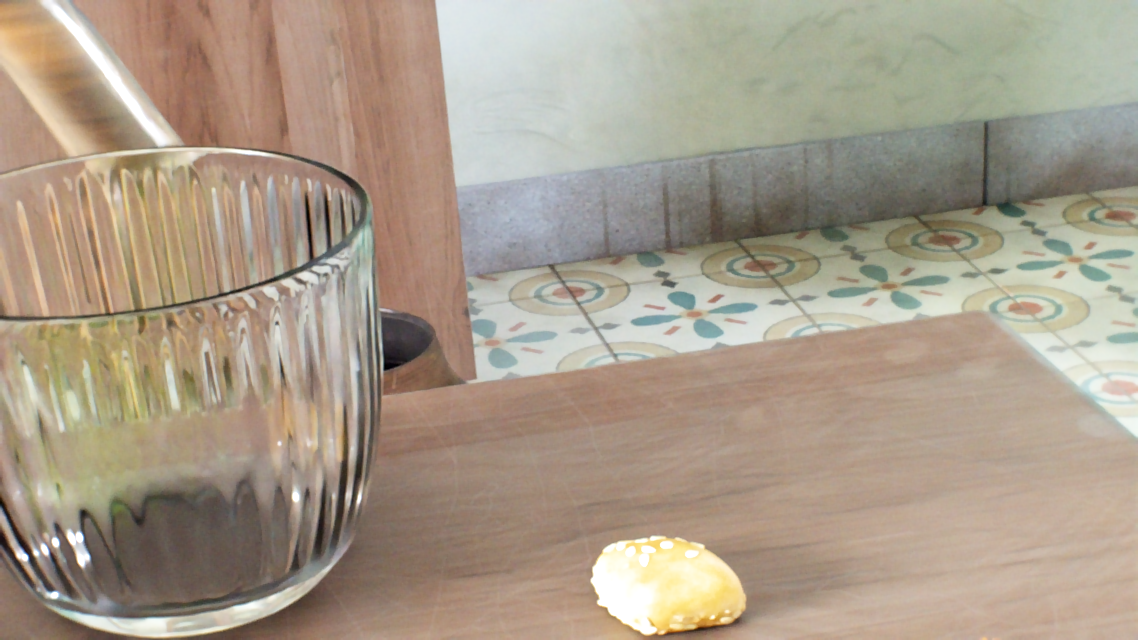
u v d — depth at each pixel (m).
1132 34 2.362
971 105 2.357
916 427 0.449
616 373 0.482
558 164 2.275
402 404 0.473
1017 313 2.136
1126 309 2.129
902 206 2.384
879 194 2.370
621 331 2.147
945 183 2.383
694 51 2.250
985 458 0.434
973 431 0.446
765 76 2.283
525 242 2.296
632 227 2.318
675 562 0.377
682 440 0.449
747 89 2.285
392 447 0.454
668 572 0.376
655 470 0.438
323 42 1.641
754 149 2.316
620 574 0.381
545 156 2.267
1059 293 2.175
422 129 1.685
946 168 2.374
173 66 1.615
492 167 2.259
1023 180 2.403
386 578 0.403
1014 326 2.107
